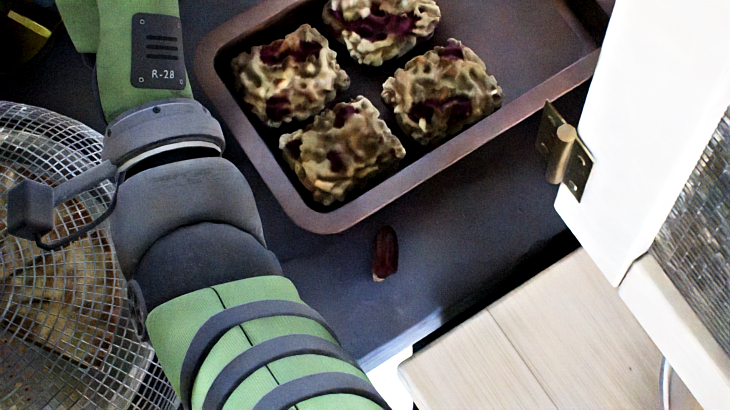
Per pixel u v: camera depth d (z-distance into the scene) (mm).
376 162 1015
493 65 1071
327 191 1002
